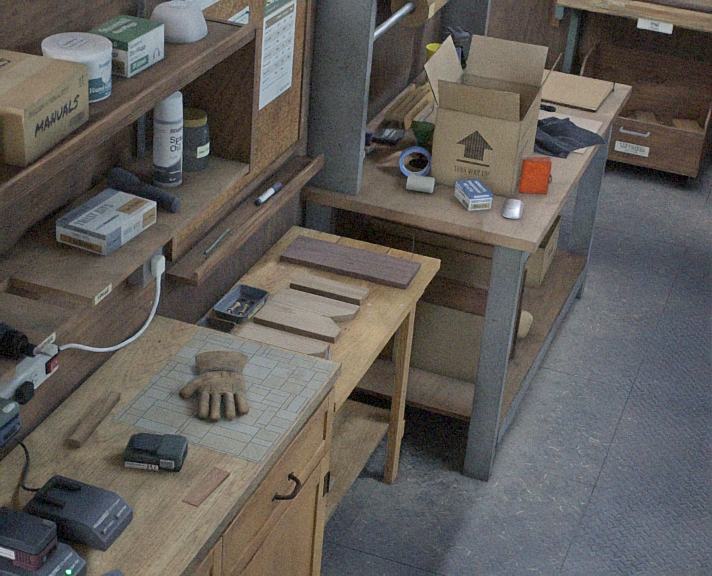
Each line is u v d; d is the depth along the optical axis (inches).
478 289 171.61
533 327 190.09
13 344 89.13
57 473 109.19
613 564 159.43
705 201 247.85
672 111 260.31
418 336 176.92
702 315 211.67
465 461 171.09
